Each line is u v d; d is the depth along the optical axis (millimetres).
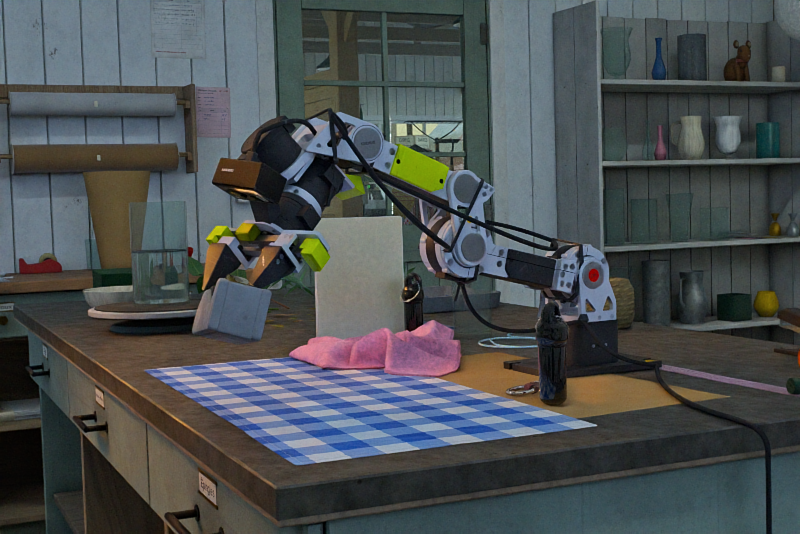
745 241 5349
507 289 5243
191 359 1821
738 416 1245
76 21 4437
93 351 1956
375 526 1054
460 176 1454
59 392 2454
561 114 5254
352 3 4892
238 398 1442
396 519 1063
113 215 4074
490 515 1103
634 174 5485
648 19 5481
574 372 1534
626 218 5477
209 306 1227
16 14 4348
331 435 1201
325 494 1013
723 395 1371
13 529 3955
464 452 1109
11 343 4374
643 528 1175
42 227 4417
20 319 2794
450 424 1241
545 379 1326
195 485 1390
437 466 1058
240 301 1213
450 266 1466
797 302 5672
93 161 4348
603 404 1336
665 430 1183
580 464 1119
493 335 2018
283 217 1336
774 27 5721
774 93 5744
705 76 5332
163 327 2202
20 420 3991
